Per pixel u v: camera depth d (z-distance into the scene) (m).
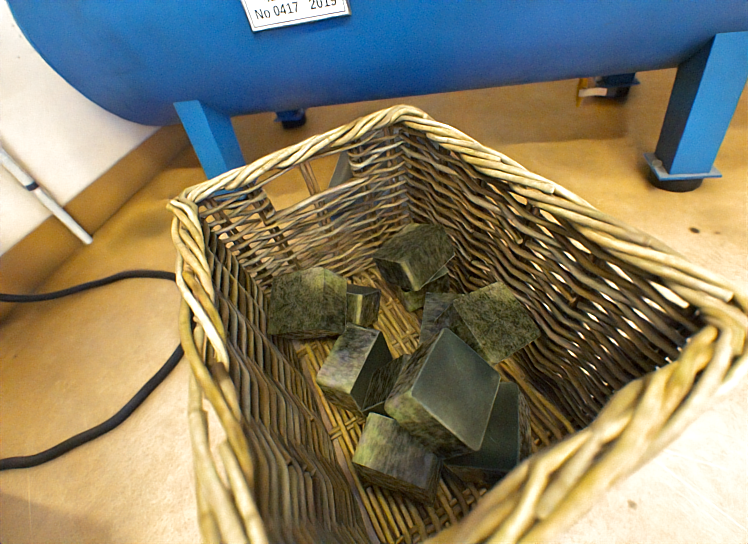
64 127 0.808
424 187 0.492
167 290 0.667
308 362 0.481
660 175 0.598
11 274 0.707
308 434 0.346
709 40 0.489
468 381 0.298
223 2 0.506
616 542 0.315
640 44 0.501
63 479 0.445
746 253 0.501
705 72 0.502
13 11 0.565
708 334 0.191
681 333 0.237
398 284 0.457
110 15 0.545
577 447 0.163
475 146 0.364
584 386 0.348
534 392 0.402
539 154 0.766
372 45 0.532
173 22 0.538
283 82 0.619
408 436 0.308
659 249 0.240
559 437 0.358
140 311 0.639
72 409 0.517
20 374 0.583
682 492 0.331
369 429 0.318
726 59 0.489
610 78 0.851
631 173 0.668
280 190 0.850
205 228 0.408
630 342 0.286
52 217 0.779
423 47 0.528
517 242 0.343
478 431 0.274
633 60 0.541
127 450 0.458
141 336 0.596
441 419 0.265
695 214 0.569
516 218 0.341
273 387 0.324
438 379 0.284
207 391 0.216
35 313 0.688
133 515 0.401
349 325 0.415
